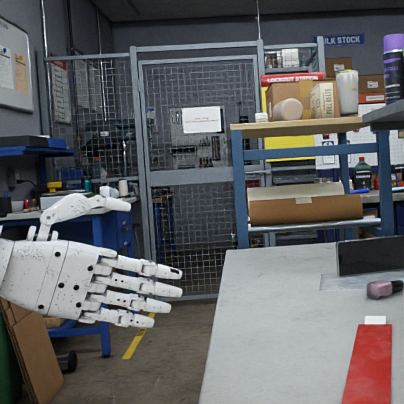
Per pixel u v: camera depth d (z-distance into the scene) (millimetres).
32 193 4104
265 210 1739
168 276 603
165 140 7183
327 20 7248
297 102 1731
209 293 4500
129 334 3801
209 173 4441
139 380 2969
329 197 1773
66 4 5249
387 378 603
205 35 7167
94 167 4814
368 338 736
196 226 7241
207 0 6429
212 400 580
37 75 4365
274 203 1754
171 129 7164
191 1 6429
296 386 602
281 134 2061
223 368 668
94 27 6244
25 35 4117
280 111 1721
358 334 755
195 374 3004
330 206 1749
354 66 7287
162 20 7131
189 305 4478
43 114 4354
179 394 2756
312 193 2044
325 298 965
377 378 604
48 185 3895
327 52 7262
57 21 4948
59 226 3791
